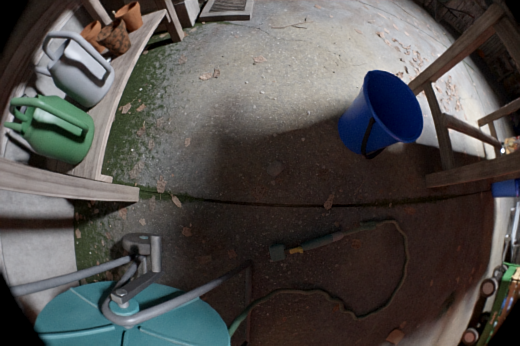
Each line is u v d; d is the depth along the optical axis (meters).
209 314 0.276
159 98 0.696
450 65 0.457
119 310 0.154
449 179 0.511
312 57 0.786
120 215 0.568
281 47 0.791
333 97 0.735
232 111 0.694
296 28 0.839
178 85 0.714
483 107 0.926
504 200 0.688
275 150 0.666
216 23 0.827
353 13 0.948
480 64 1.270
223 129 0.674
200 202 0.609
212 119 0.682
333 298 0.531
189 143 0.651
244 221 0.602
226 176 0.635
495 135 0.638
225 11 0.800
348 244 0.597
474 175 0.372
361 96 0.483
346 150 0.681
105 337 0.104
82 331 0.080
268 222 0.606
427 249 0.592
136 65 0.742
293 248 0.551
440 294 0.519
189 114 0.683
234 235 0.589
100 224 0.548
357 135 0.564
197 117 0.681
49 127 0.215
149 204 0.590
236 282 0.548
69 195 0.257
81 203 0.558
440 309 0.486
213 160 0.645
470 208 0.651
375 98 0.603
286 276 0.562
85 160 0.377
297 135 0.684
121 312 0.151
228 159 0.649
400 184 0.661
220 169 0.639
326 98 0.732
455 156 0.725
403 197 0.646
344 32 0.866
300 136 0.683
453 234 0.610
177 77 0.725
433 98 0.609
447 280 0.540
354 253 0.589
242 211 0.610
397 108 0.547
